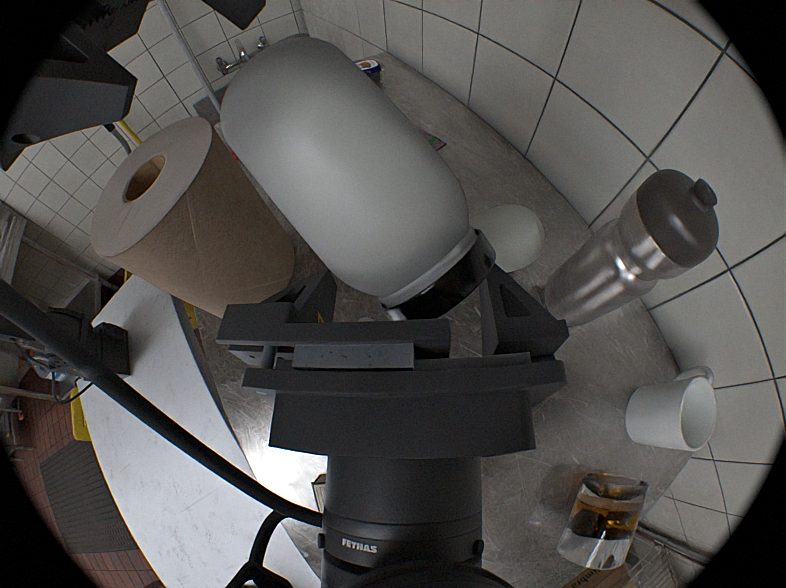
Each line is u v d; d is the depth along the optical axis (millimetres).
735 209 135
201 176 170
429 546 57
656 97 162
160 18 517
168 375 379
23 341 179
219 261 225
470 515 68
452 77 435
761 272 122
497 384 74
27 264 752
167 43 624
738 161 112
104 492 929
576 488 238
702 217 108
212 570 257
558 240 348
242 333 95
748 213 121
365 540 59
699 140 143
